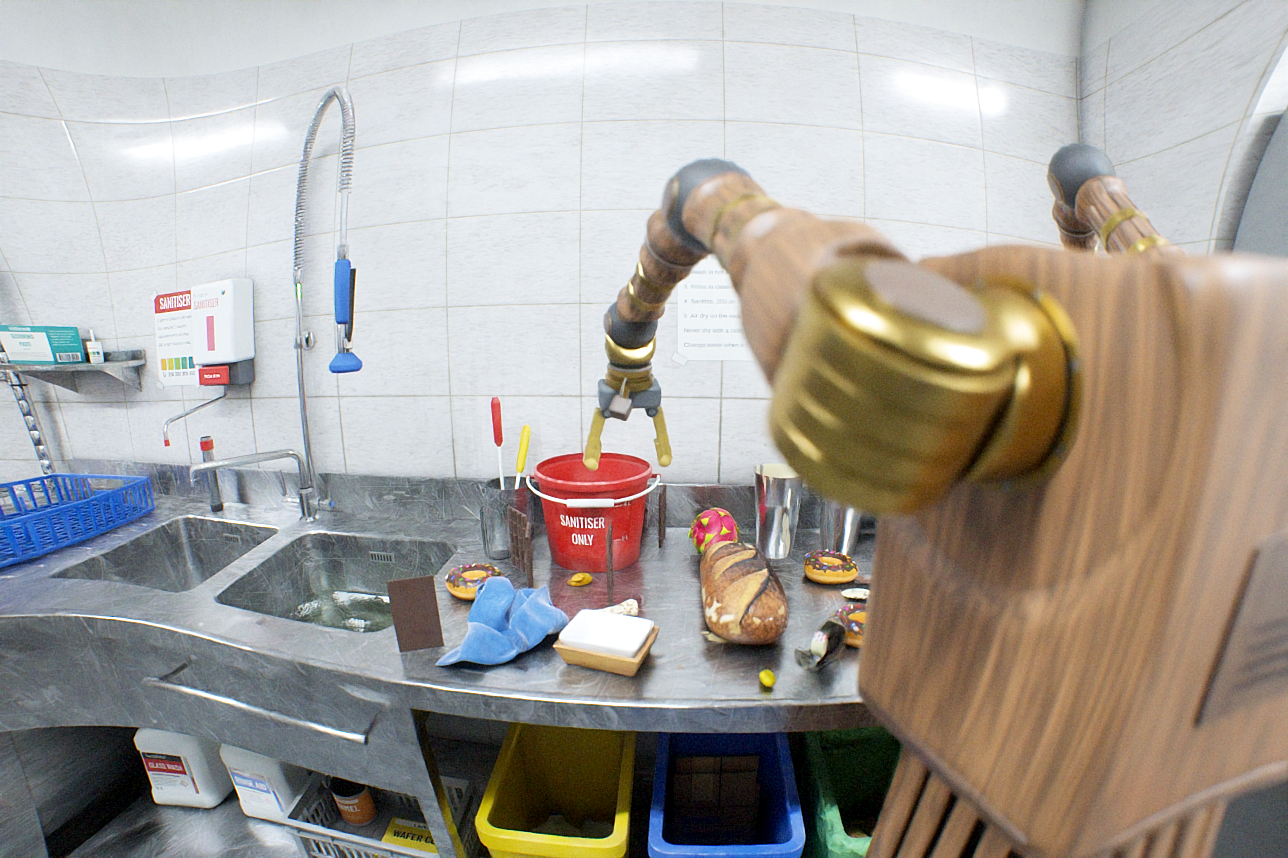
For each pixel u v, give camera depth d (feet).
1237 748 0.884
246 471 4.422
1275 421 0.636
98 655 2.627
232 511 4.305
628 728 2.369
